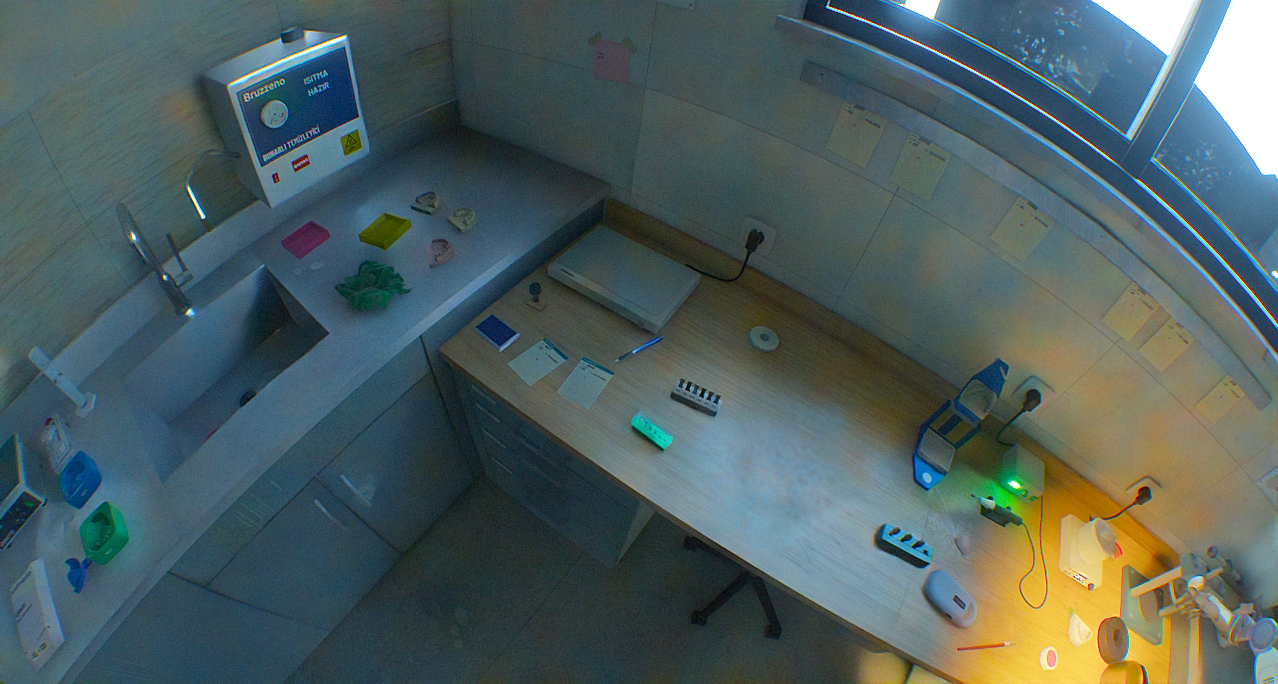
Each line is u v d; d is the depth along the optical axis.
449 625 1.289
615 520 1.037
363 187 1.164
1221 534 0.531
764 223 1.038
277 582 0.833
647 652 1.301
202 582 0.626
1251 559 0.449
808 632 1.356
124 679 0.462
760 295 1.162
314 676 1.098
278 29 0.756
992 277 0.768
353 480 0.945
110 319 0.702
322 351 0.814
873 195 0.841
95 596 0.430
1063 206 0.582
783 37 0.741
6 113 0.306
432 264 0.971
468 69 1.244
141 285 0.752
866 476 0.867
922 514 0.817
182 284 0.805
